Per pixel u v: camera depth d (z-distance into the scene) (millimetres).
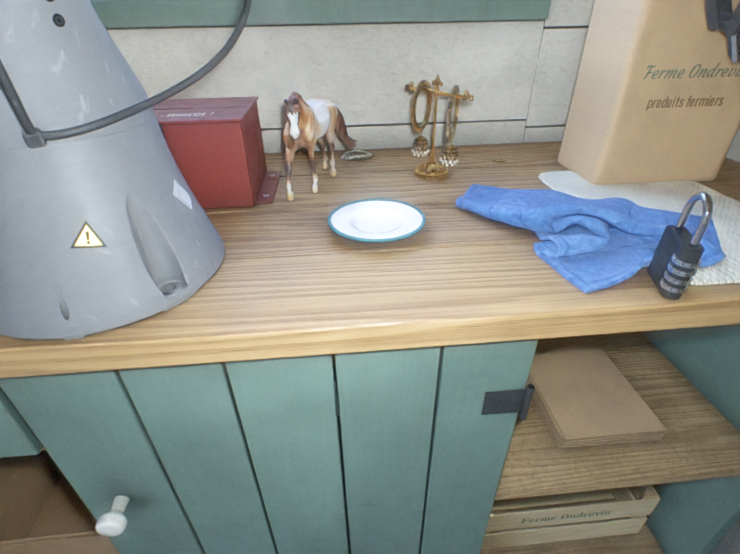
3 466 923
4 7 265
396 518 615
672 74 574
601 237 461
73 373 409
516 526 891
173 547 603
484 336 398
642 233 474
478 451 542
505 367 460
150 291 386
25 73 290
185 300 414
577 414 739
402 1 711
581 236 466
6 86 277
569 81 818
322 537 625
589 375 816
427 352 437
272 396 451
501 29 759
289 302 409
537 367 836
